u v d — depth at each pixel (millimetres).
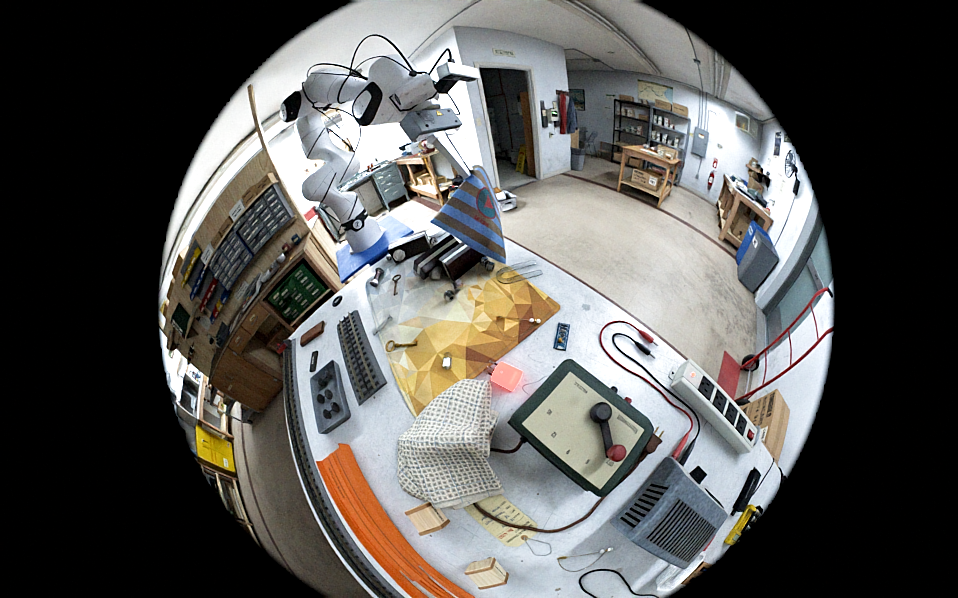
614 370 288
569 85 3115
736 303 1106
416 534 158
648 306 1331
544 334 351
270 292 972
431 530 147
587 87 2850
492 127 3546
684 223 1983
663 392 243
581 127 4038
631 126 2765
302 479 178
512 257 489
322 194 449
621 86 2213
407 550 123
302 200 2351
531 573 103
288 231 1080
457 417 255
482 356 340
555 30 747
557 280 423
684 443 167
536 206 2478
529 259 476
